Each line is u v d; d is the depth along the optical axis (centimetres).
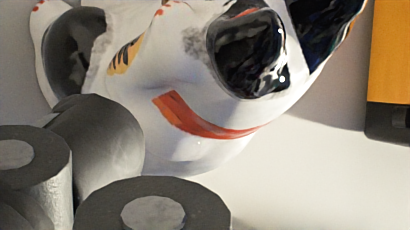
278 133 28.9
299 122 29.2
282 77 19.4
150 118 21.3
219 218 12.0
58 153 17.1
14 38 24.8
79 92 22.9
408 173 31.4
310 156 29.5
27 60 25.0
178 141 21.5
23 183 16.4
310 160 29.5
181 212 12.0
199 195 12.3
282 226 29.1
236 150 22.9
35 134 17.6
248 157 28.4
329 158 29.8
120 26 22.8
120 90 21.4
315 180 29.6
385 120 28.8
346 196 30.2
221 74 18.6
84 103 18.6
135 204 12.1
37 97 25.2
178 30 18.7
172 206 12.1
